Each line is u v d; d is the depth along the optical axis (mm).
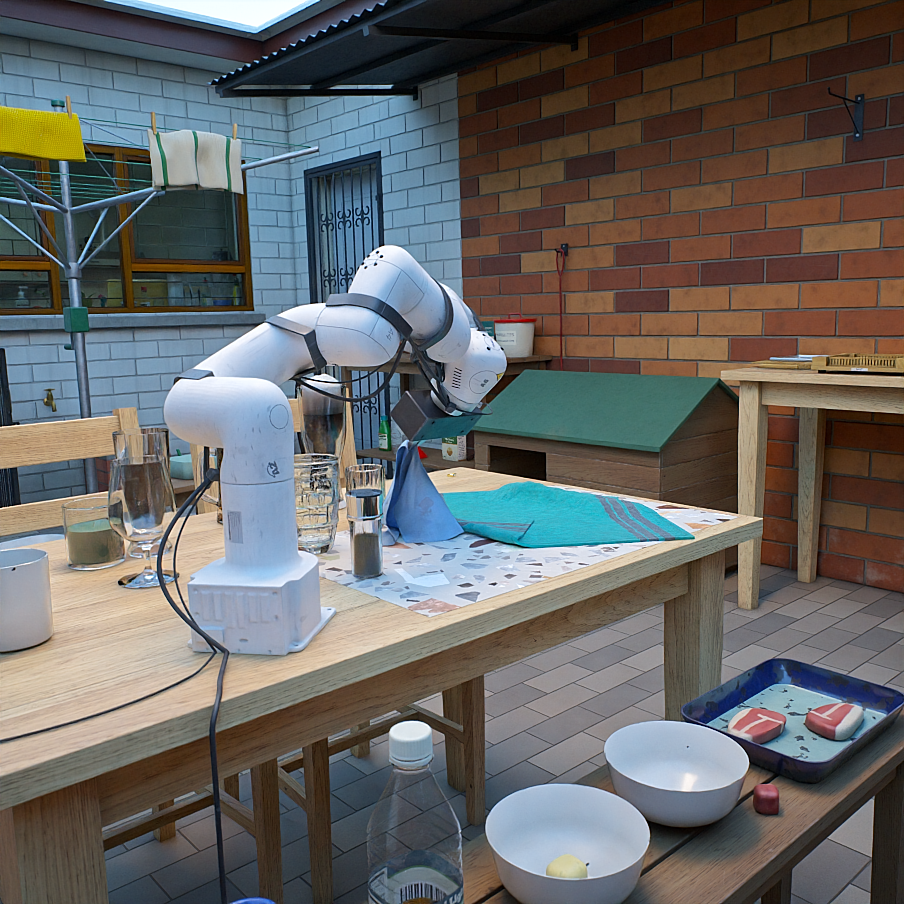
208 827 1853
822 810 1059
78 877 771
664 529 1368
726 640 2822
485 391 1276
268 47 5282
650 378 3448
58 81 4922
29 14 4452
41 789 703
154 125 2901
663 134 3747
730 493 3414
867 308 3205
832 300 3291
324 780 1561
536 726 2269
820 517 3429
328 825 1578
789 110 3326
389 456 4791
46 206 3392
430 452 4895
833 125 3211
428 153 4878
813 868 1670
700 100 3598
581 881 827
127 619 1030
